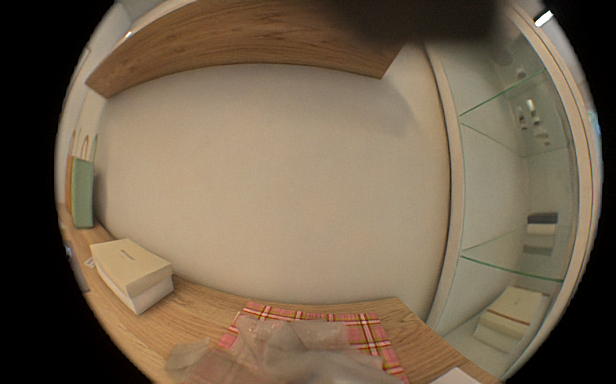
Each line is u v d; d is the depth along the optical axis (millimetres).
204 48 225
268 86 306
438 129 360
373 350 127
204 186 261
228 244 254
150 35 112
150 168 237
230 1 133
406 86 362
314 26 214
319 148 305
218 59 271
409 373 71
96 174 163
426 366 74
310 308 234
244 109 292
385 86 350
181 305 133
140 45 116
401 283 293
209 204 258
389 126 335
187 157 260
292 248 273
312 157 300
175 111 264
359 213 300
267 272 259
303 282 266
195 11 124
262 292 250
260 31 216
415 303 290
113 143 204
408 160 331
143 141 238
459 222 282
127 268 82
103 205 167
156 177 239
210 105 281
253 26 201
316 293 266
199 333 99
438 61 345
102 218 157
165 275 147
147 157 238
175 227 236
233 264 250
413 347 118
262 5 158
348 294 274
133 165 224
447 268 280
